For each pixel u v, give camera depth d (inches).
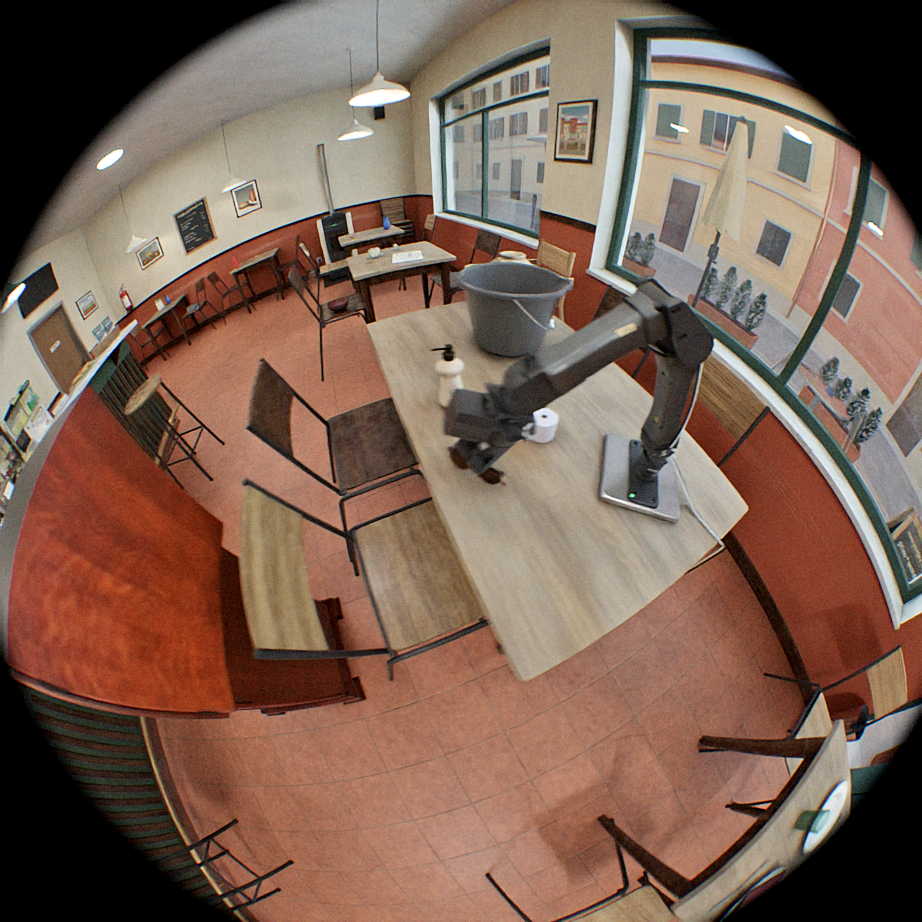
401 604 30.00
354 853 18.86
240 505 56.95
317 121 70.87
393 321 43.11
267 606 17.01
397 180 123.26
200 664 12.15
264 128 58.48
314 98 56.39
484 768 31.06
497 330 32.25
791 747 11.04
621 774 28.25
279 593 19.03
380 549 33.67
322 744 31.52
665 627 42.54
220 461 64.69
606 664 40.02
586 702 36.64
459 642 43.18
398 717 35.73
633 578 20.25
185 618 12.80
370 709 36.14
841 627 20.86
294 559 23.07
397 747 32.73
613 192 44.06
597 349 13.04
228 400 80.34
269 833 17.26
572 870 16.91
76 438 6.21
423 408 30.79
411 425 29.37
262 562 19.05
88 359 60.94
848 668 16.34
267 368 33.19
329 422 46.66
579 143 38.32
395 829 23.41
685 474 25.85
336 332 100.70
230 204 85.88
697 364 12.99
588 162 40.48
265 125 57.11
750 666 34.78
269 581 18.70
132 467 11.37
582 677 39.14
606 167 38.45
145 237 62.11
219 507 56.42
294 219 115.82
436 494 24.76
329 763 29.63
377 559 32.94
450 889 15.31
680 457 27.11
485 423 16.52
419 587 31.16
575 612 19.06
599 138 34.02
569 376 14.22
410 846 21.41
